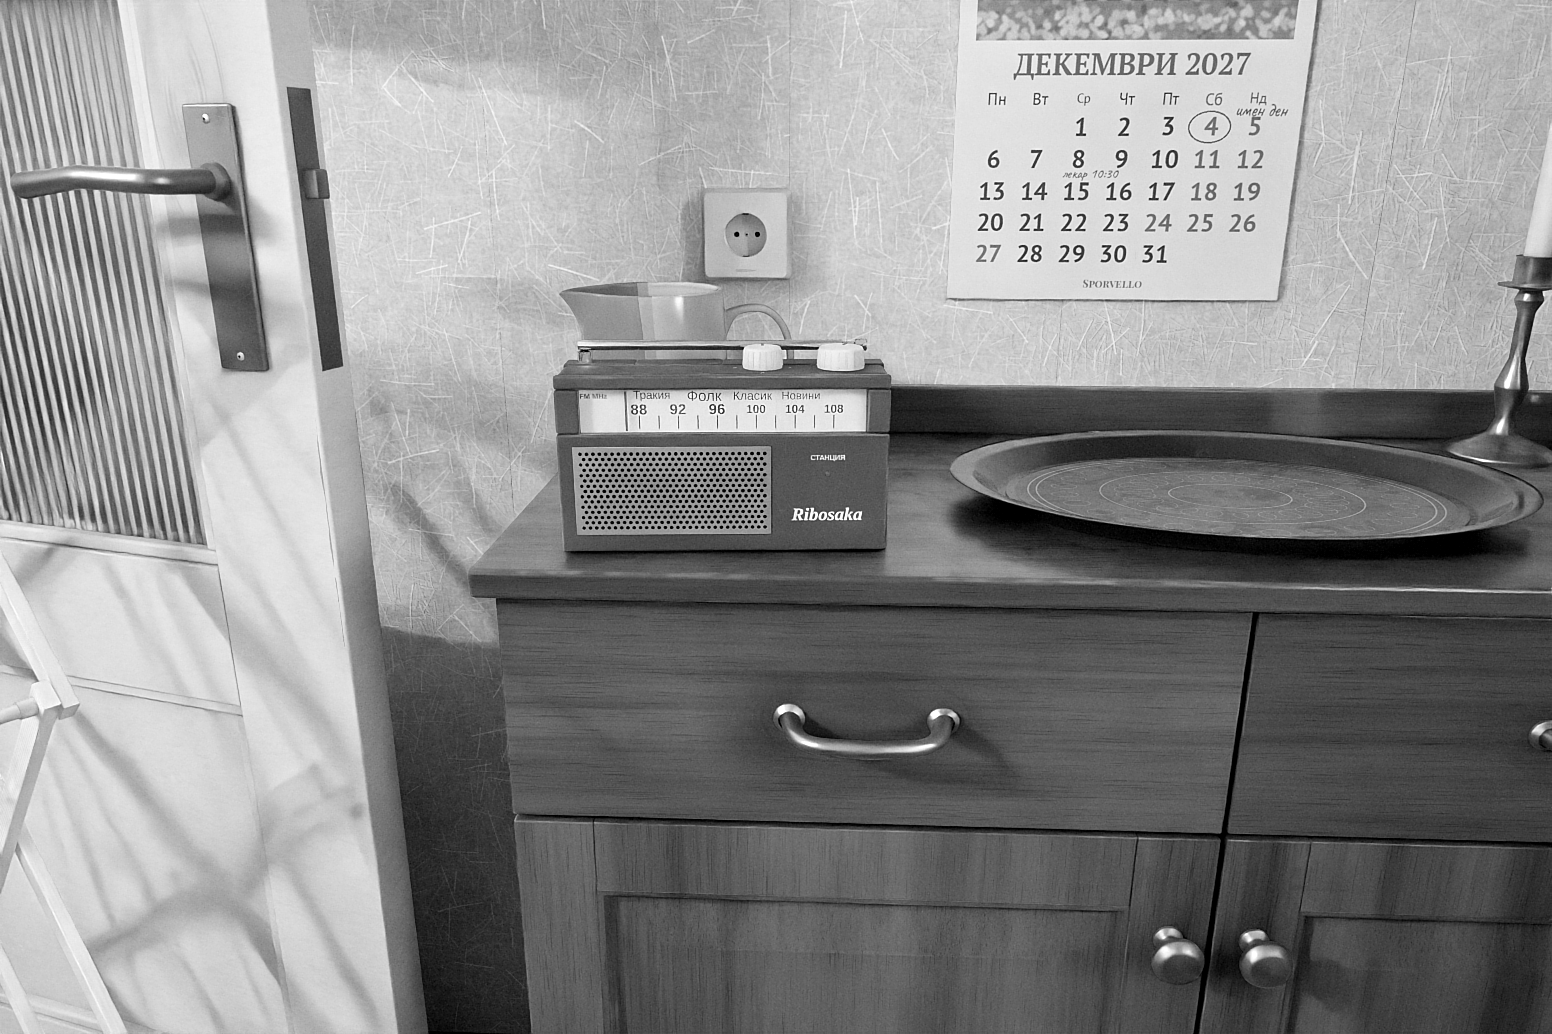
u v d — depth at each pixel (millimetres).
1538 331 1016
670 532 715
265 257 769
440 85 996
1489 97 958
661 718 729
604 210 1022
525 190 1020
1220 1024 782
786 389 690
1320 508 805
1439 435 1022
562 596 695
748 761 736
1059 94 970
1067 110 973
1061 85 967
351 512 838
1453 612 671
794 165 1002
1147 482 870
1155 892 752
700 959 787
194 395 824
